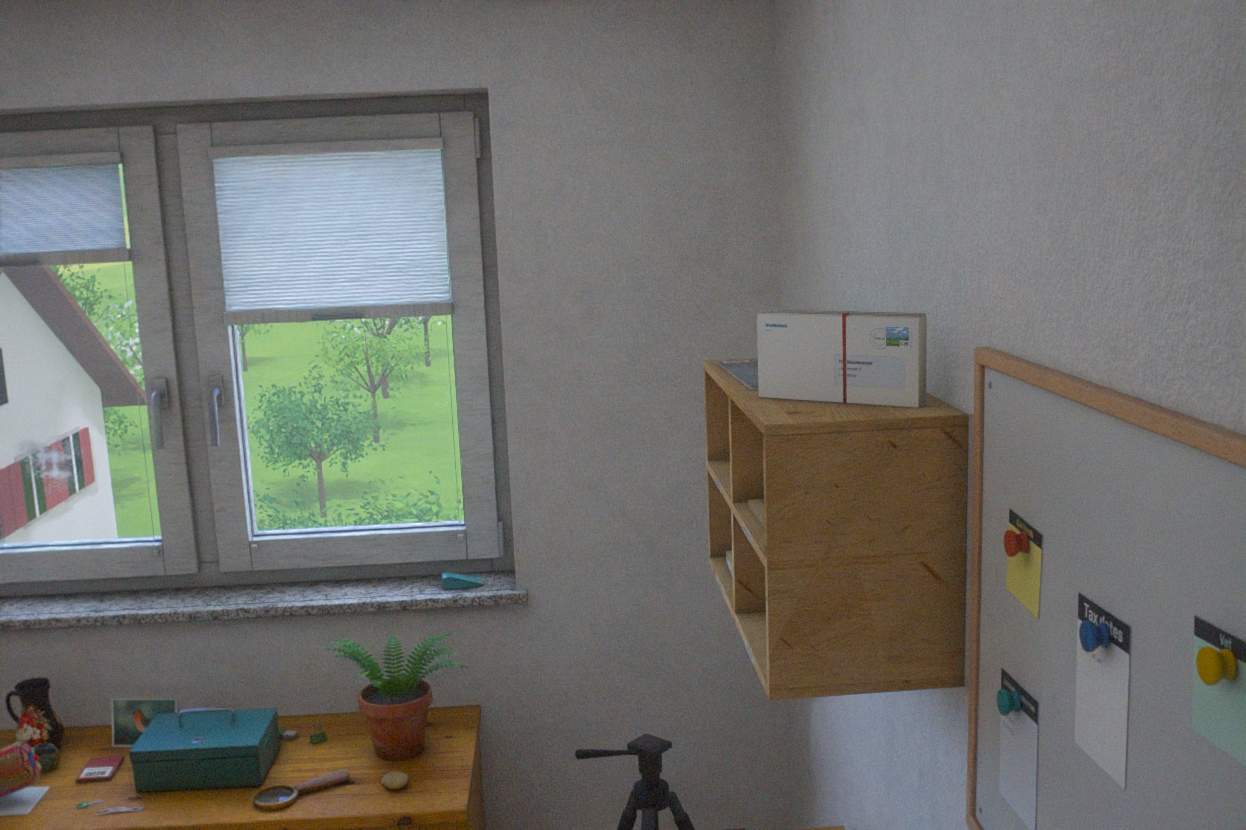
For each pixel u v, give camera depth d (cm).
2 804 230.7
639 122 252.8
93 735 261.8
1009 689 131.6
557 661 272.5
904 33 162.2
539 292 257.6
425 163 261.1
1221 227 87.2
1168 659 95.9
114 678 266.0
